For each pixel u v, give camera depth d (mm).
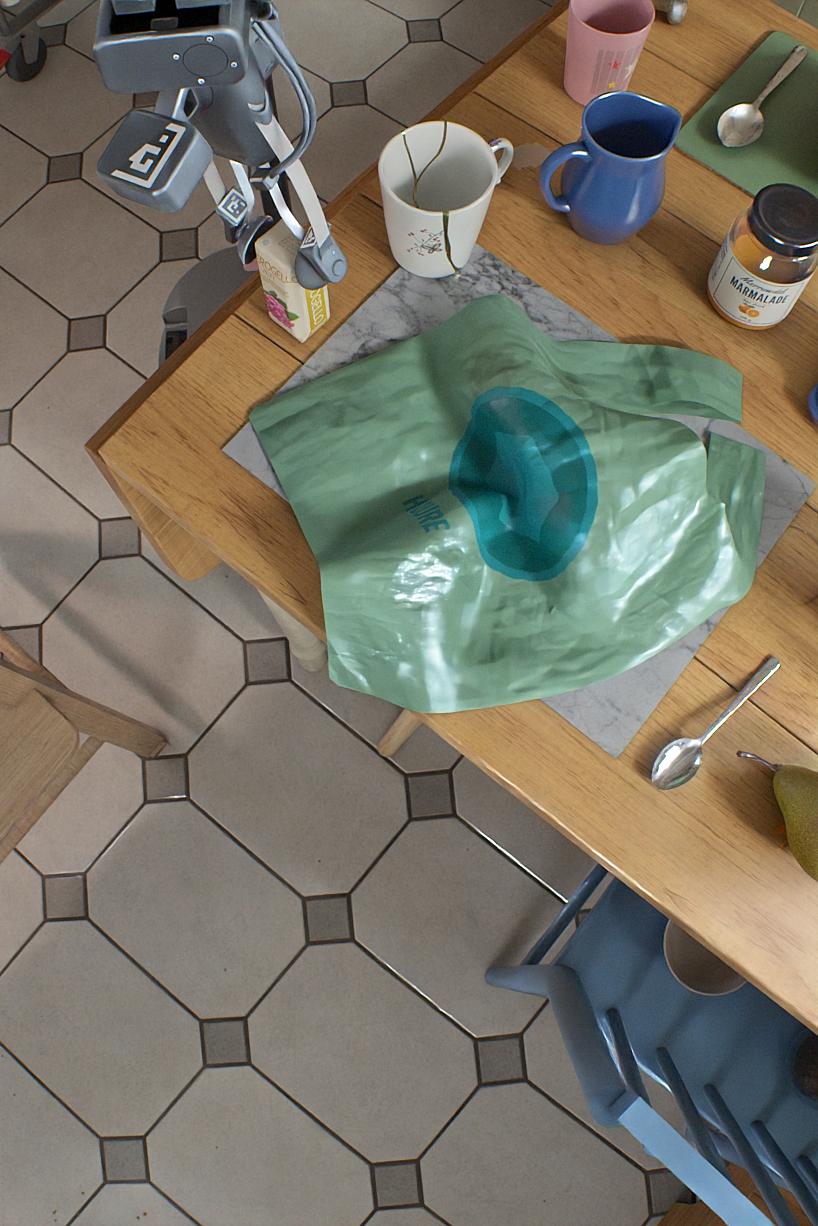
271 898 1398
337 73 1783
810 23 1204
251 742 1456
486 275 797
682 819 687
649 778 695
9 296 1655
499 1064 1339
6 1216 1275
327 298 751
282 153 566
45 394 1603
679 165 833
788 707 708
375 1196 1293
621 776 695
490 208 818
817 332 788
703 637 718
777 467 753
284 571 734
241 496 749
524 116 846
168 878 1405
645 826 686
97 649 1491
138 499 875
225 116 530
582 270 801
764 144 835
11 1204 1280
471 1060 1341
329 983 1368
